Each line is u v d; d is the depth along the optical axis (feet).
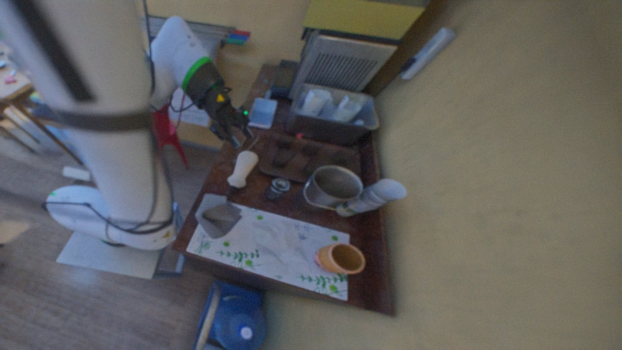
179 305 3.776
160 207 0.886
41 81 0.396
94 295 3.828
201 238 1.627
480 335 0.866
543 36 1.045
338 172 1.572
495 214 0.967
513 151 0.989
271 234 1.640
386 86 2.138
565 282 0.713
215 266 1.875
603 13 0.867
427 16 2.072
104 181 0.674
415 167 1.519
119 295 3.840
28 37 0.324
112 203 0.777
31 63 0.366
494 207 0.980
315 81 2.375
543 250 0.786
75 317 3.627
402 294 1.258
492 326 0.842
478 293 0.922
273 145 2.219
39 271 4.035
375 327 1.352
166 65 1.276
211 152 5.974
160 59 1.251
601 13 0.873
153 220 0.913
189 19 3.075
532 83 1.016
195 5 2.893
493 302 0.865
